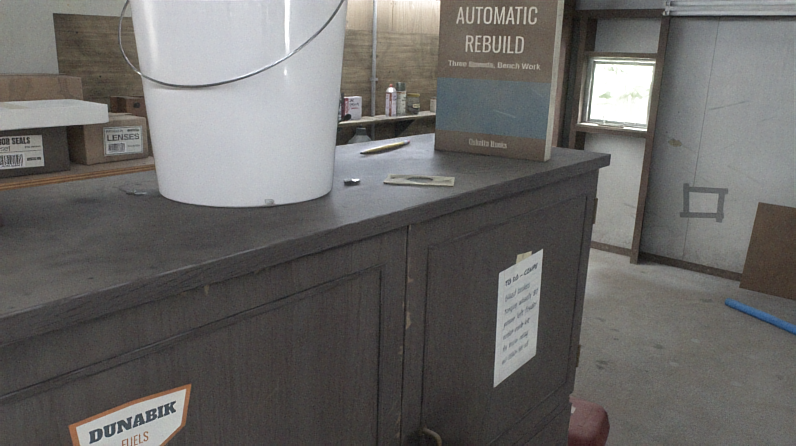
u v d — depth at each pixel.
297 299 0.648
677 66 5.393
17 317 0.428
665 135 5.558
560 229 1.111
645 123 5.577
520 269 1.022
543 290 1.106
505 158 1.094
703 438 3.149
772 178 5.088
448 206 0.800
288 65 0.681
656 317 4.599
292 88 0.692
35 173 1.631
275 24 0.659
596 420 2.850
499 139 1.101
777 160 5.041
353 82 3.711
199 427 0.587
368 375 0.769
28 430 0.466
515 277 1.014
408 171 0.954
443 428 0.933
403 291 0.791
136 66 2.700
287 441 0.682
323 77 0.722
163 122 0.704
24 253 0.543
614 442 3.100
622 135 5.602
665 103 5.509
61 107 1.598
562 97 5.788
